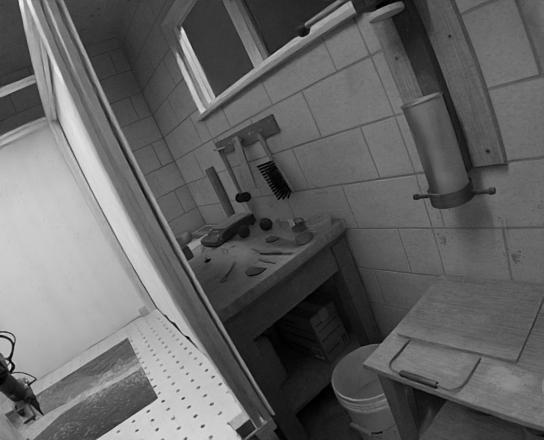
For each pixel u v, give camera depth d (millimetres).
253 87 1480
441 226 1073
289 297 1326
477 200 925
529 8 579
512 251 898
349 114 1155
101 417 922
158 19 1802
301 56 1182
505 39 657
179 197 2660
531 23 592
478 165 841
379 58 953
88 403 1027
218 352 641
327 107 1216
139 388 1007
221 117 1808
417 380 768
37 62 822
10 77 2005
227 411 763
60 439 876
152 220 575
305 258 1325
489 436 870
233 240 1901
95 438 831
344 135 1221
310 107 1281
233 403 783
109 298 1565
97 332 1533
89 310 1516
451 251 1084
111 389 1063
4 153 1328
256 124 1570
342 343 1655
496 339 752
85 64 529
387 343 964
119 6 1975
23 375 1342
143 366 1137
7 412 1169
